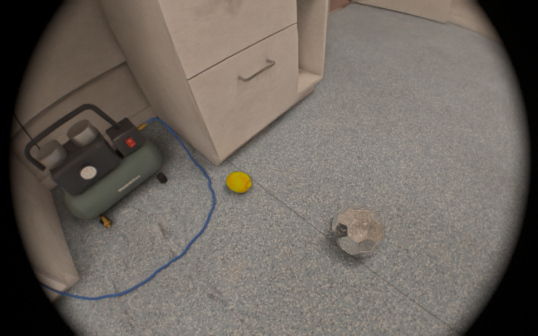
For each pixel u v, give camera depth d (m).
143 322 0.582
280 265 0.659
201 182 0.882
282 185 0.837
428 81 1.169
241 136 0.839
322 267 0.644
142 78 0.899
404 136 0.931
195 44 0.535
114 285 0.653
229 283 0.640
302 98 1.156
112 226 0.791
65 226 0.804
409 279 0.592
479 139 0.879
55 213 0.829
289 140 0.980
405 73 1.233
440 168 0.812
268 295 0.610
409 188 0.775
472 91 1.089
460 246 0.625
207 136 0.743
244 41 0.637
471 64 1.263
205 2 0.496
